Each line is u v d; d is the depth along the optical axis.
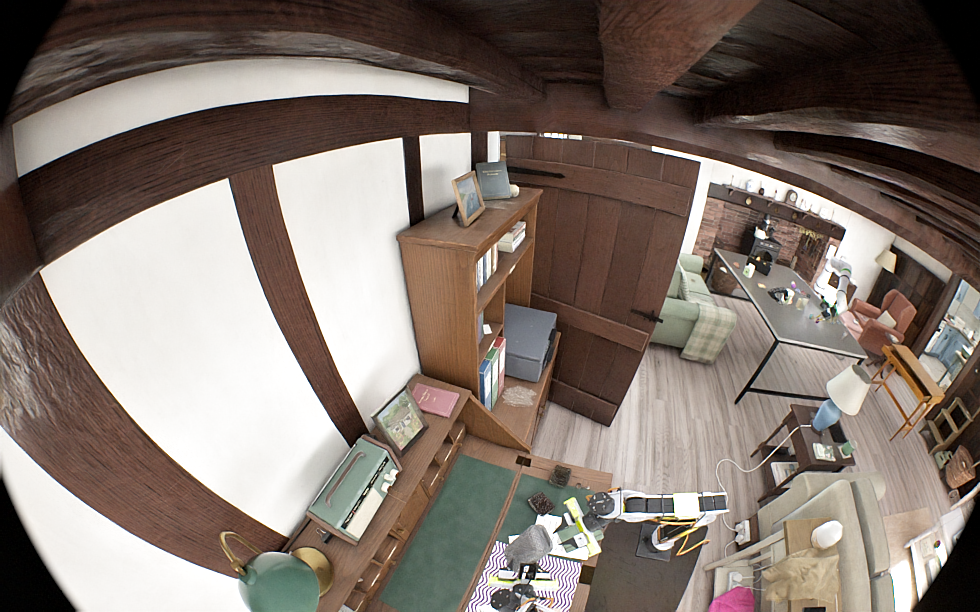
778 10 0.115
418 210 0.955
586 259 1.569
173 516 0.250
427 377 1.134
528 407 1.356
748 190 3.106
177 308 0.314
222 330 0.406
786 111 0.275
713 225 3.685
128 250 0.216
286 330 0.554
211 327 0.383
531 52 0.533
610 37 0.201
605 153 1.243
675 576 0.648
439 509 0.924
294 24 0.147
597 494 0.637
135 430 0.222
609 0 0.128
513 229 1.376
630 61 0.268
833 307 1.588
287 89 0.400
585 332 1.791
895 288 2.024
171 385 0.304
